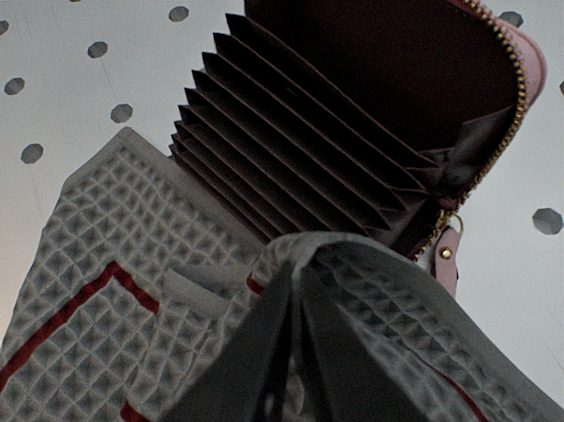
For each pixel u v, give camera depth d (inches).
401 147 5.77
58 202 8.41
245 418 2.72
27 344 7.14
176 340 6.87
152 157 8.79
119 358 7.39
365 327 5.62
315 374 3.44
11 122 9.85
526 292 7.31
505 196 7.95
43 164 9.34
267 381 3.16
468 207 7.95
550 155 8.13
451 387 5.53
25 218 8.90
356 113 6.21
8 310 8.22
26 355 7.09
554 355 6.92
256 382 2.99
